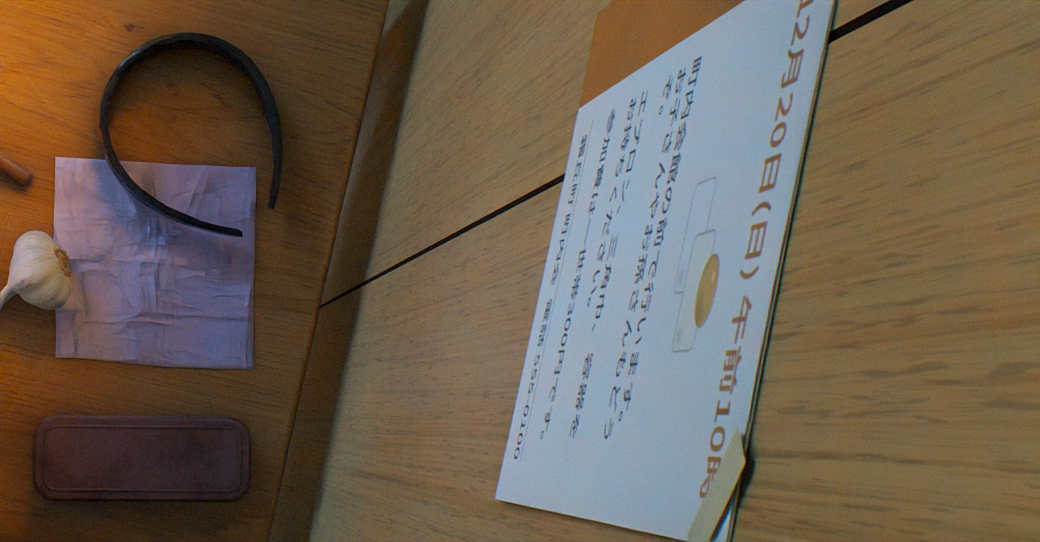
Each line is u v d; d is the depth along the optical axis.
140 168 1.554
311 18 1.573
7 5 1.572
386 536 1.143
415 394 1.157
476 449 0.928
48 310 1.540
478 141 1.145
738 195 0.600
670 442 0.610
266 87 1.532
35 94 1.563
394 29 1.815
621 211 0.744
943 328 0.434
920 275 0.453
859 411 0.469
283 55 1.569
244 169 1.555
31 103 1.562
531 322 0.869
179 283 1.542
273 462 1.526
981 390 0.409
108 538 1.517
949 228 0.443
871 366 0.469
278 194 1.554
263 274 1.545
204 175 1.552
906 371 0.448
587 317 0.758
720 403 0.569
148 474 1.500
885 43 0.512
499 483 0.846
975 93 0.448
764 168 0.581
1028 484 0.380
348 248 1.756
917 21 0.494
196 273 1.544
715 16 0.679
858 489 0.459
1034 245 0.401
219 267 1.545
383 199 1.568
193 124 1.561
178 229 1.548
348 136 1.560
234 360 1.535
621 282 0.718
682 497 0.585
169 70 1.566
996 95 0.436
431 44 1.495
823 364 0.500
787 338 0.531
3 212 1.550
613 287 0.728
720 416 0.567
